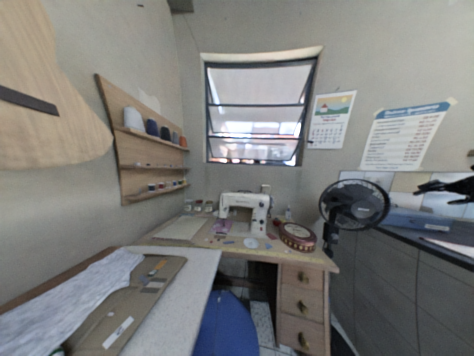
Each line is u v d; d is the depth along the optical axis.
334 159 0.917
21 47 0.316
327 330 0.578
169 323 0.287
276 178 0.968
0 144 0.288
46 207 0.391
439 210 0.922
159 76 0.740
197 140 0.971
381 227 0.668
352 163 0.914
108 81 0.493
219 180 1.004
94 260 0.462
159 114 0.705
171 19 0.886
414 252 0.585
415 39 0.823
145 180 0.625
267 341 0.833
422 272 0.575
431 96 0.849
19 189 0.361
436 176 0.896
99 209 0.481
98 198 0.475
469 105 0.851
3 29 0.306
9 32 0.310
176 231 0.677
